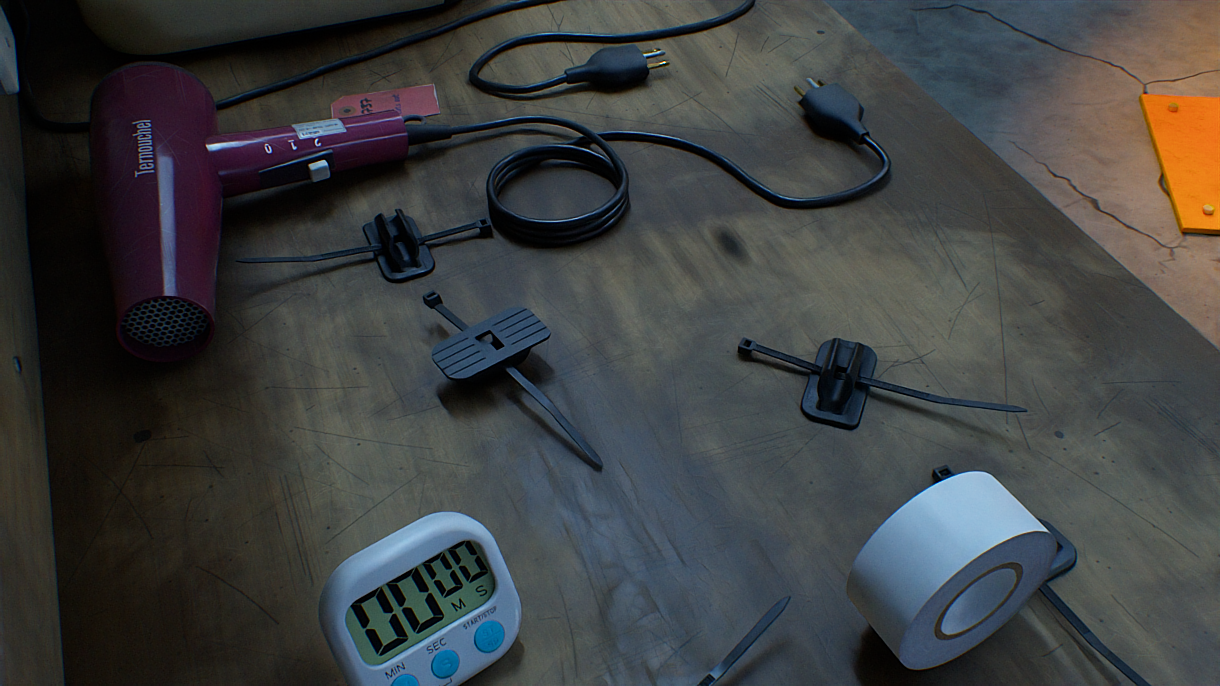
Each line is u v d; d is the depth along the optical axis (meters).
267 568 0.556
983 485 0.482
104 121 0.708
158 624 0.536
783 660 0.514
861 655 0.515
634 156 0.788
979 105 2.385
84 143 0.816
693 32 0.903
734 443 0.604
